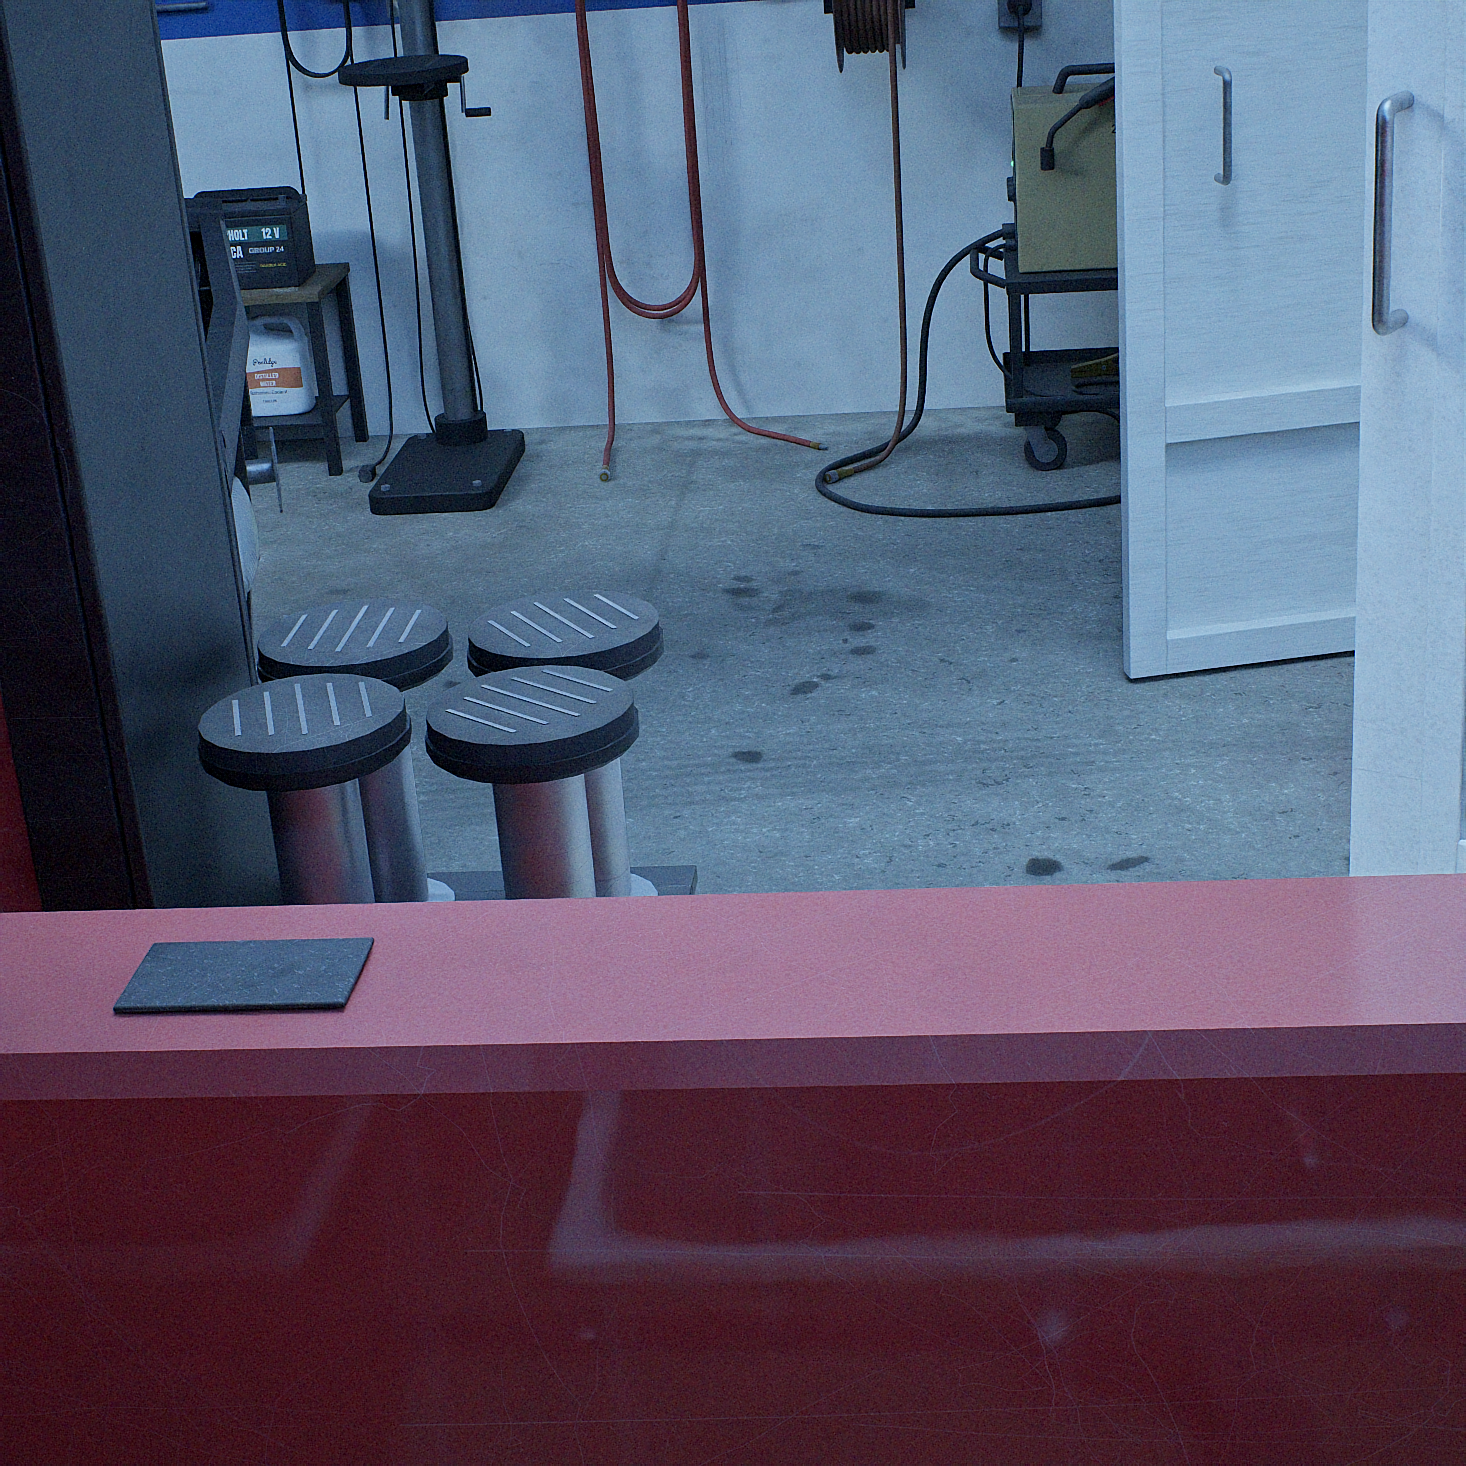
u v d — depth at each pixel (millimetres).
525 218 6366
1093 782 4228
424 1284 736
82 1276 745
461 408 6264
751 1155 710
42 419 1268
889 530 5563
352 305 6490
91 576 1299
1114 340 6359
